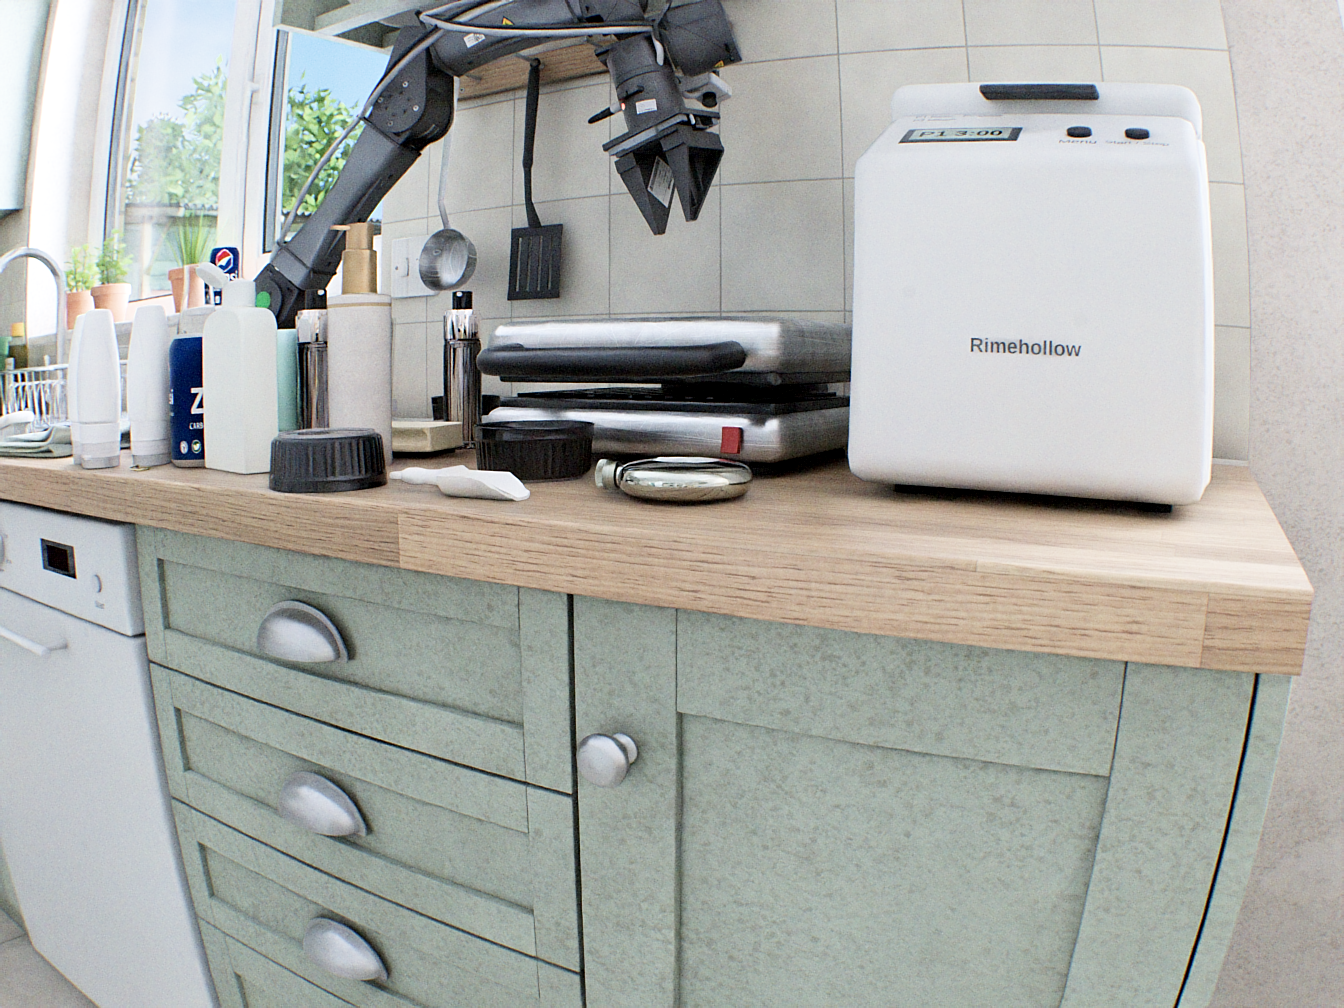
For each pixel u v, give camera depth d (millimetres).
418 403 1417
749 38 1101
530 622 633
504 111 1284
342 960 761
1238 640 391
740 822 586
